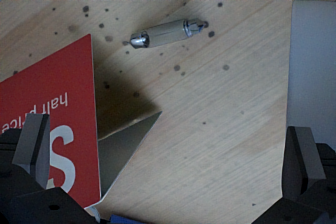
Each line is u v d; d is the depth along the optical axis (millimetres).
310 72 313
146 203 482
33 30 417
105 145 441
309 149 285
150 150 458
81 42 414
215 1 397
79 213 233
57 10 408
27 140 281
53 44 421
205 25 404
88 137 389
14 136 292
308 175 270
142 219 491
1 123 426
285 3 393
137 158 462
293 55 316
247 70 419
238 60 416
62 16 410
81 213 233
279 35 405
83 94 401
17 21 415
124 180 473
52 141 401
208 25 404
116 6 404
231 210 479
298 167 277
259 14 399
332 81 311
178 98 434
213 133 446
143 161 463
